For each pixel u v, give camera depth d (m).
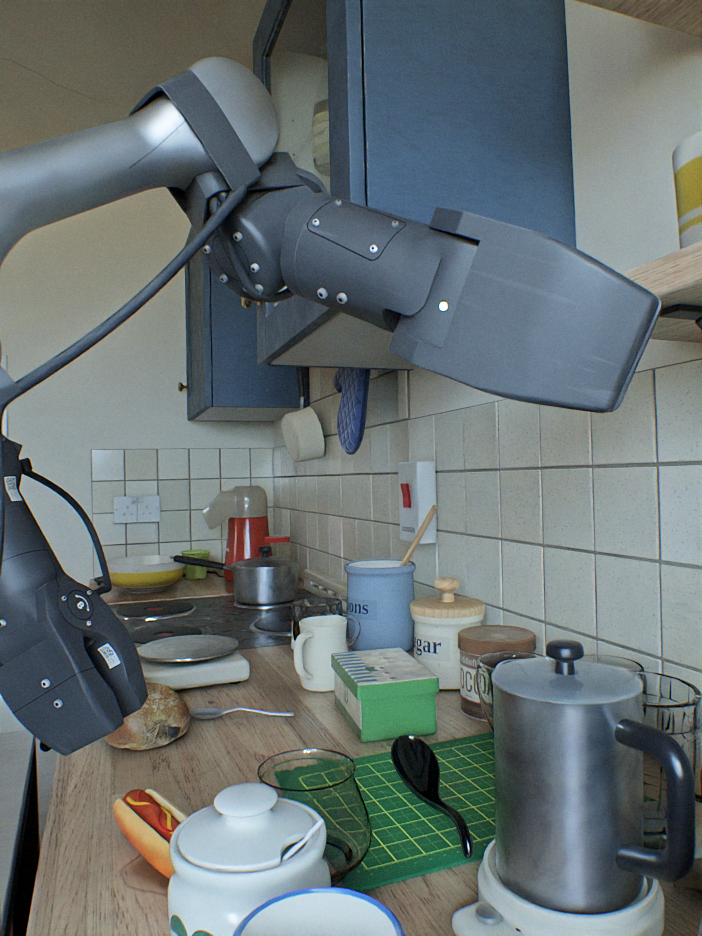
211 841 0.389
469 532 1.090
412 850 0.540
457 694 0.939
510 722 0.435
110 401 2.197
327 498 1.794
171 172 0.389
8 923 0.537
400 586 1.160
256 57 1.181
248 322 1.889
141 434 2.228
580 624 0.834
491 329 0.340
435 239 0.357
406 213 0.758
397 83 0.758
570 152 0.838
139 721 0.760
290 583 1.651
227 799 0.402
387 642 1.149
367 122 0.744
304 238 0.396
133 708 0.558
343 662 0.863
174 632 1.344
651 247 0.723
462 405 1.122
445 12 0.782
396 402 1.357
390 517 1.399
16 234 0.332
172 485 2.250
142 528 2.214
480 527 1.058
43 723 0.522
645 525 0.729
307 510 1.973
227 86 0.389
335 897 0.343
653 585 0.719
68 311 2.159
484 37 0.800
